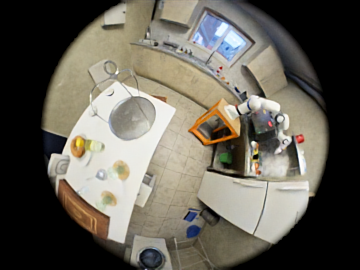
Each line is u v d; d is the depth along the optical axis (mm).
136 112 373
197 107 1701
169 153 1075
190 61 793
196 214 776
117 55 470
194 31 542
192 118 1506
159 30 490
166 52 720
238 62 768
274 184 195
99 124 240
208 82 1074
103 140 236
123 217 123
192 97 1528
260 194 253
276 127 485
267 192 211
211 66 1101
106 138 249
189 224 657
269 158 573
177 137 1223
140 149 327
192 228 562
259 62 435
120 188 201
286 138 292
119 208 142
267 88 683
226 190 592
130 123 338
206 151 1377
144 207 586
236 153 1271
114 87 337
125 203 176
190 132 1367
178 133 1256
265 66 415
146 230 361
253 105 427
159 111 447
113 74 105
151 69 1067
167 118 455
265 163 604
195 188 1021
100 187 140
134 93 405
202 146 1376
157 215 593
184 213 752
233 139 1530
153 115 416
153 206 649
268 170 508
